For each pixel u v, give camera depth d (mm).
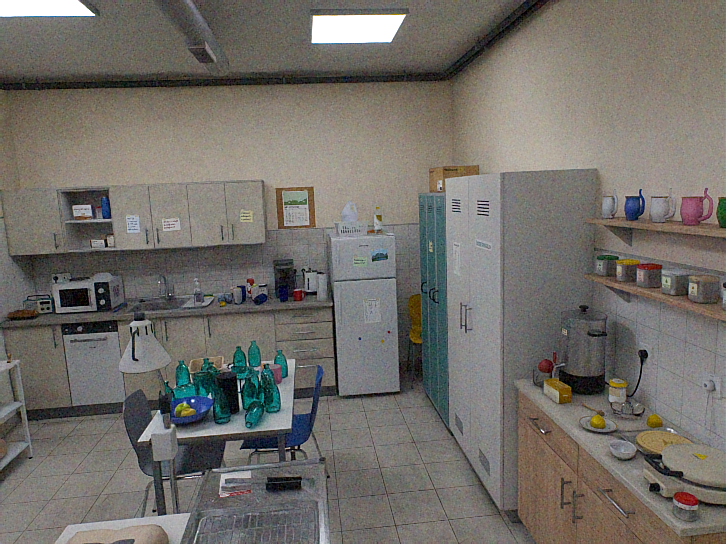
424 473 3315
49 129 4532
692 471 1553
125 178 4661
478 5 3083
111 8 2879
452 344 3518
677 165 1981
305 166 4814
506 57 3545
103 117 4564
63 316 4284
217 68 3384
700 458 1604
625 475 1718
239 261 4870
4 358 4195
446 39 3763
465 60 4414
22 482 3415
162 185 4397
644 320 2233
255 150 4744
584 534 2027
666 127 2029
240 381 2737
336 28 3303
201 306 4370
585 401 2309
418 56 4213
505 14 3267
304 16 3144
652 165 2124
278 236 4874
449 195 3379
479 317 2915
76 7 2760
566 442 2131
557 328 2633
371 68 4557
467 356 3188
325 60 4213
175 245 4465
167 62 4065
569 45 2716
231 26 3271
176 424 2482
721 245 1793
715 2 1758
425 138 4893
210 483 1777
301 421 3145
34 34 3262
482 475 3028
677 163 1981
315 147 4797
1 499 3227
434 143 4909
